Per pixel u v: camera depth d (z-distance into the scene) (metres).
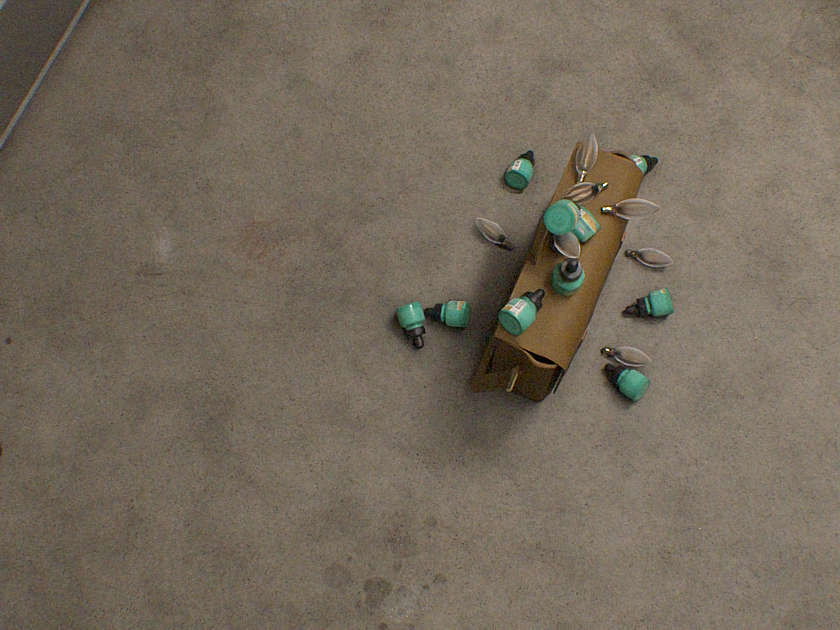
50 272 1.841
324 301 1.815
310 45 2.016
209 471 1.705
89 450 1.720
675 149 1.922
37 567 1.650
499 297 1.815
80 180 1.910
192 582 1.639
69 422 1.738
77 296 1.824
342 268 1.839
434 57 2.003
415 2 2.052
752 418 1.729
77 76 1.995
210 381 1.763
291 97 1.972
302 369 1.769
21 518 1.679
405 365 1.770
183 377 1.766
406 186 1.898
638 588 1.629
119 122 1.955
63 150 1.934
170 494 1.691
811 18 2.028
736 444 1.713
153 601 1.629
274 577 1.640
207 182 1.906
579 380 1.757
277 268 1.840
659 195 1.886
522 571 1.640
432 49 2.010
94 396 1.755
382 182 1.902
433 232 1.863
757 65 1.989
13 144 1.940
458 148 1.927
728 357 1.769
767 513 1.670
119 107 1.968
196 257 1.849
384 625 1.611
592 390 1.750
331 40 2.020
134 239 1.864
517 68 1.991
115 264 1.846
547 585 1.632
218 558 1.652
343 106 1.964
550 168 1.909
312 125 1.949
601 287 1.550
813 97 1.961
